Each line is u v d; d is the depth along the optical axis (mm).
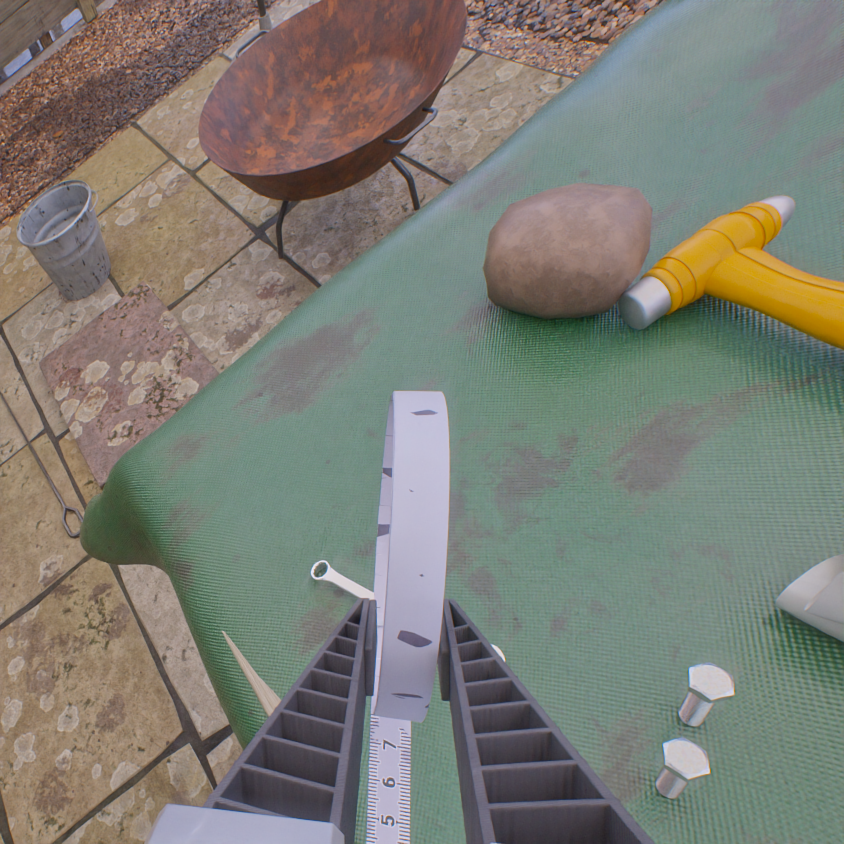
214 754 1325
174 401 1816
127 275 2268
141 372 1931
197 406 705
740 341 541
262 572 594
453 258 693
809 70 641
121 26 3340
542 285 583
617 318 591
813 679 422
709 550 473
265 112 1986
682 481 502
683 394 535
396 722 214
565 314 597
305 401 675
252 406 685
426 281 693
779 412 504
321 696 137
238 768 114
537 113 747
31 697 1562
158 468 692
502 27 2132
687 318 566
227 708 578
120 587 1626
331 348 690
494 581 518
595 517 513
